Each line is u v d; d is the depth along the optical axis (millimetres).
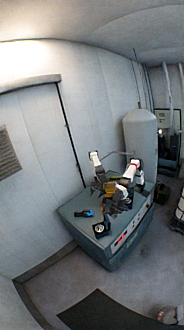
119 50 1309
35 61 765
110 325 341
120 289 851
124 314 474
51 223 1237
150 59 1641
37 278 1091
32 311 464
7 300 392
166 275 805
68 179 1301
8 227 886
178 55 1155
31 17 328
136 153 1530
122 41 1006
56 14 383
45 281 1054
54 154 1133
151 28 588
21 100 808
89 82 1227
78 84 1138
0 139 718
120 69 1562
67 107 1120
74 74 1073
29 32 522
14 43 553
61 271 1225
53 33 666
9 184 874
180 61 1418
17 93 767
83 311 603
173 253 1052
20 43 590
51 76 858
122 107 1741
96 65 1233
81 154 1362
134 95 1952
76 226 933
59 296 831
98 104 1391
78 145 1309
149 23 500
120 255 965
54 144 1112
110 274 1094
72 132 1224
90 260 1358
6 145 761
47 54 809
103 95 1418
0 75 613
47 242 1232
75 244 1592
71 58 988
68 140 1210
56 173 1186
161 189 1888
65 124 1149
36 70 806
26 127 901
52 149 1108
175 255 1009
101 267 1223
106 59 1320
